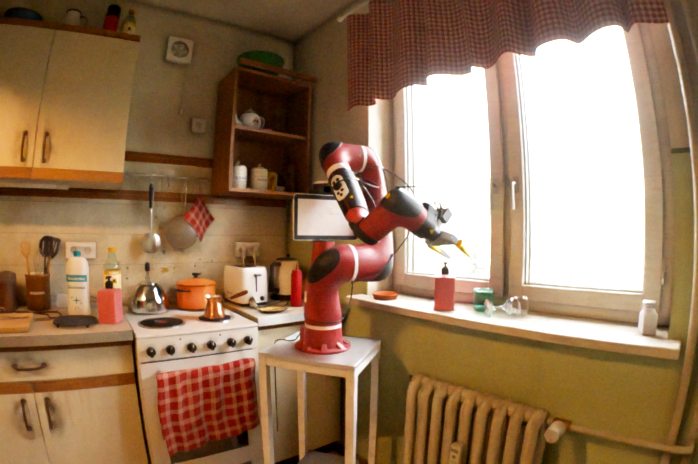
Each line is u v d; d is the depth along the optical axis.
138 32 1.695
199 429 1.253
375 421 1.438
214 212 2.010
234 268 1.802
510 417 1.028
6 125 1.100
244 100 2.102
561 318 1.146
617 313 1.034
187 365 1.310
